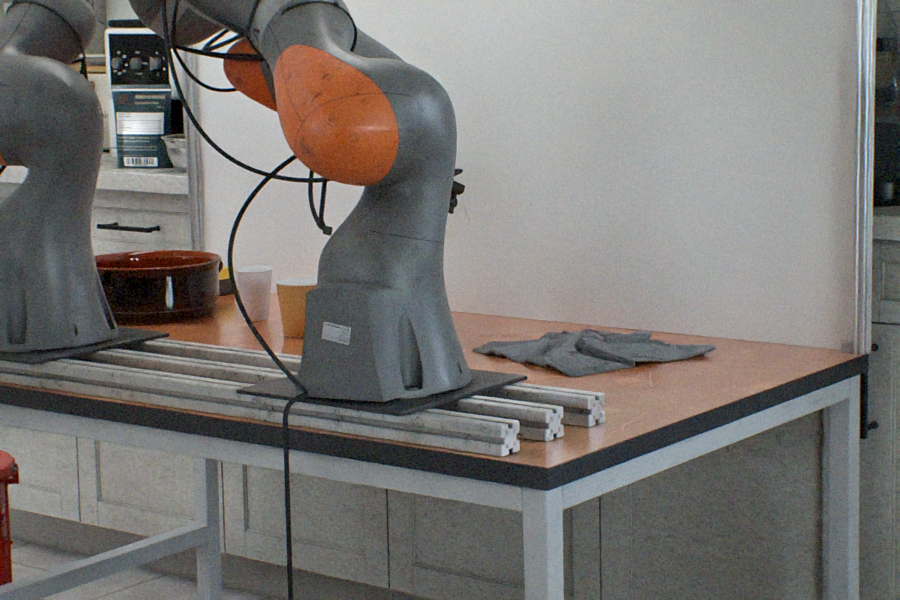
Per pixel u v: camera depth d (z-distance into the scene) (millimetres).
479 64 3472
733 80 3174
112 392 2854
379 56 3015
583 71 3343
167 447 2797
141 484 4310
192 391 2755
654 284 3314
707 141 3217
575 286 3411
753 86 3154
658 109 3265
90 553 4547
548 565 2421
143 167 4244
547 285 3446
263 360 2940
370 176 2588
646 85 3273
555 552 2432
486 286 3527
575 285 3411
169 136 4186
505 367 3032
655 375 2946
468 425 2468
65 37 3132
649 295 3323
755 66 3148
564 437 2547
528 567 2438
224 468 4132
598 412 2616
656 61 3255
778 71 3125
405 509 3835
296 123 2563
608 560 3550
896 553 3205
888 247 3133
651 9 3248
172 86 4273
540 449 2483
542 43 3386
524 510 2430
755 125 3161
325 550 3982
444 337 2636
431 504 3802
